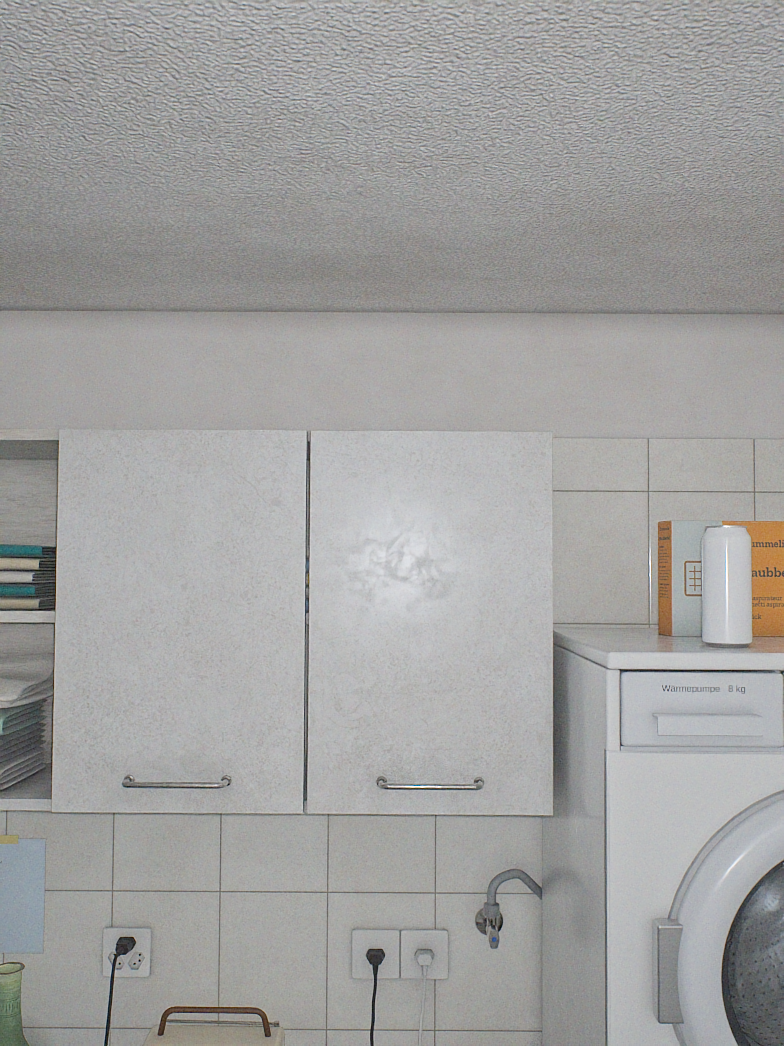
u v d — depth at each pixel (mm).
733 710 1236
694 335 1865
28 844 1822
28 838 1823
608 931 1230
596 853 1301
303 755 1511
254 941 1814
